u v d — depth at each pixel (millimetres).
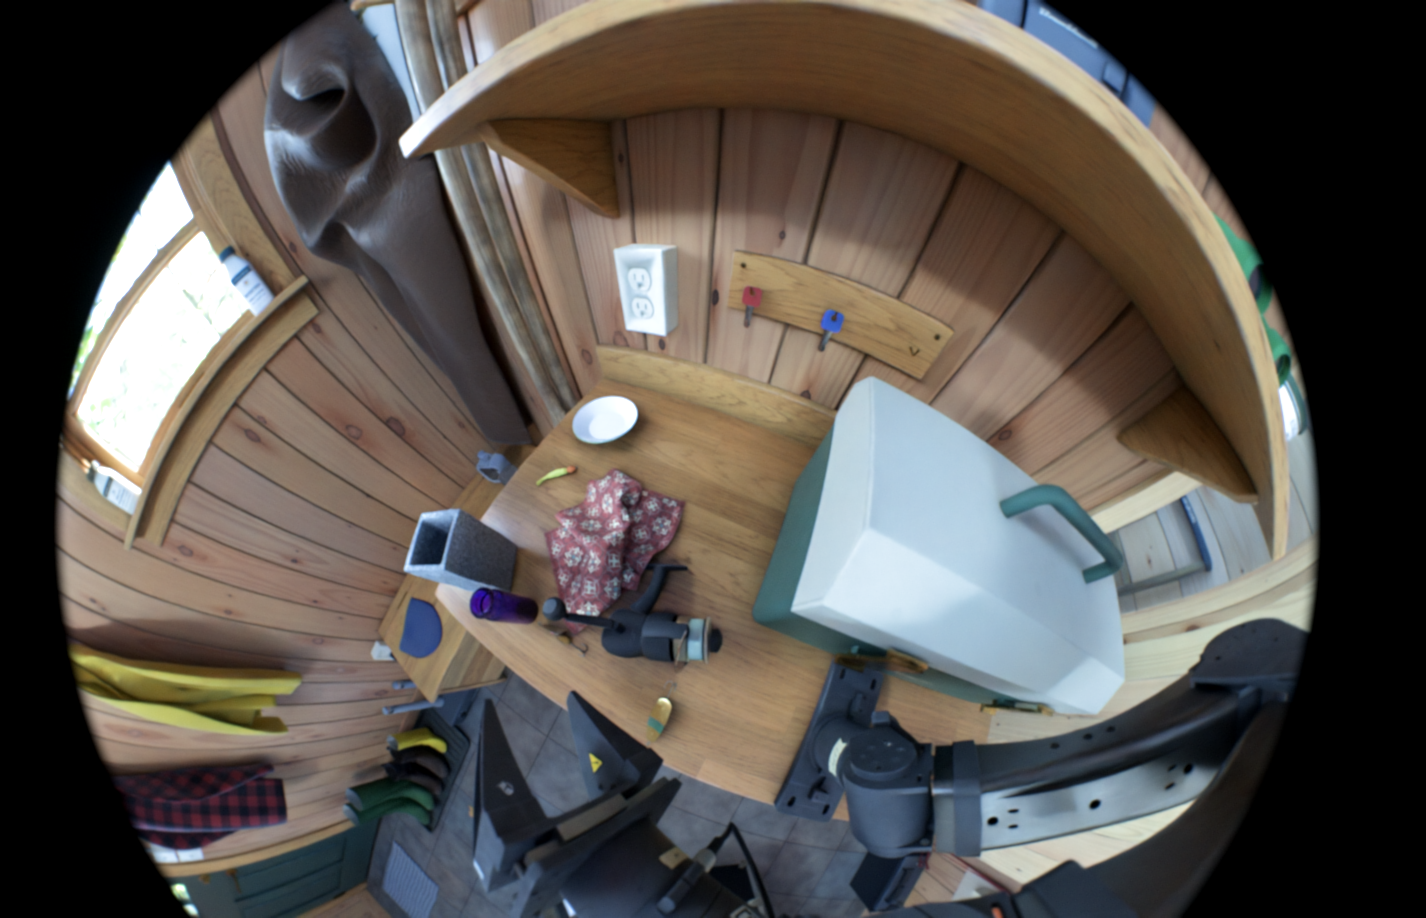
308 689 317
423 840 495
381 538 582
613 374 436
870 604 113
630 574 275
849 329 218
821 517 178
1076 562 94
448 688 626
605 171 141
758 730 225
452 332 361
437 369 574
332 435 350
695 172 139
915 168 67
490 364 478
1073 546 100
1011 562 97
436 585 693
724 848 667
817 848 635
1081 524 70
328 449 351
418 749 682
